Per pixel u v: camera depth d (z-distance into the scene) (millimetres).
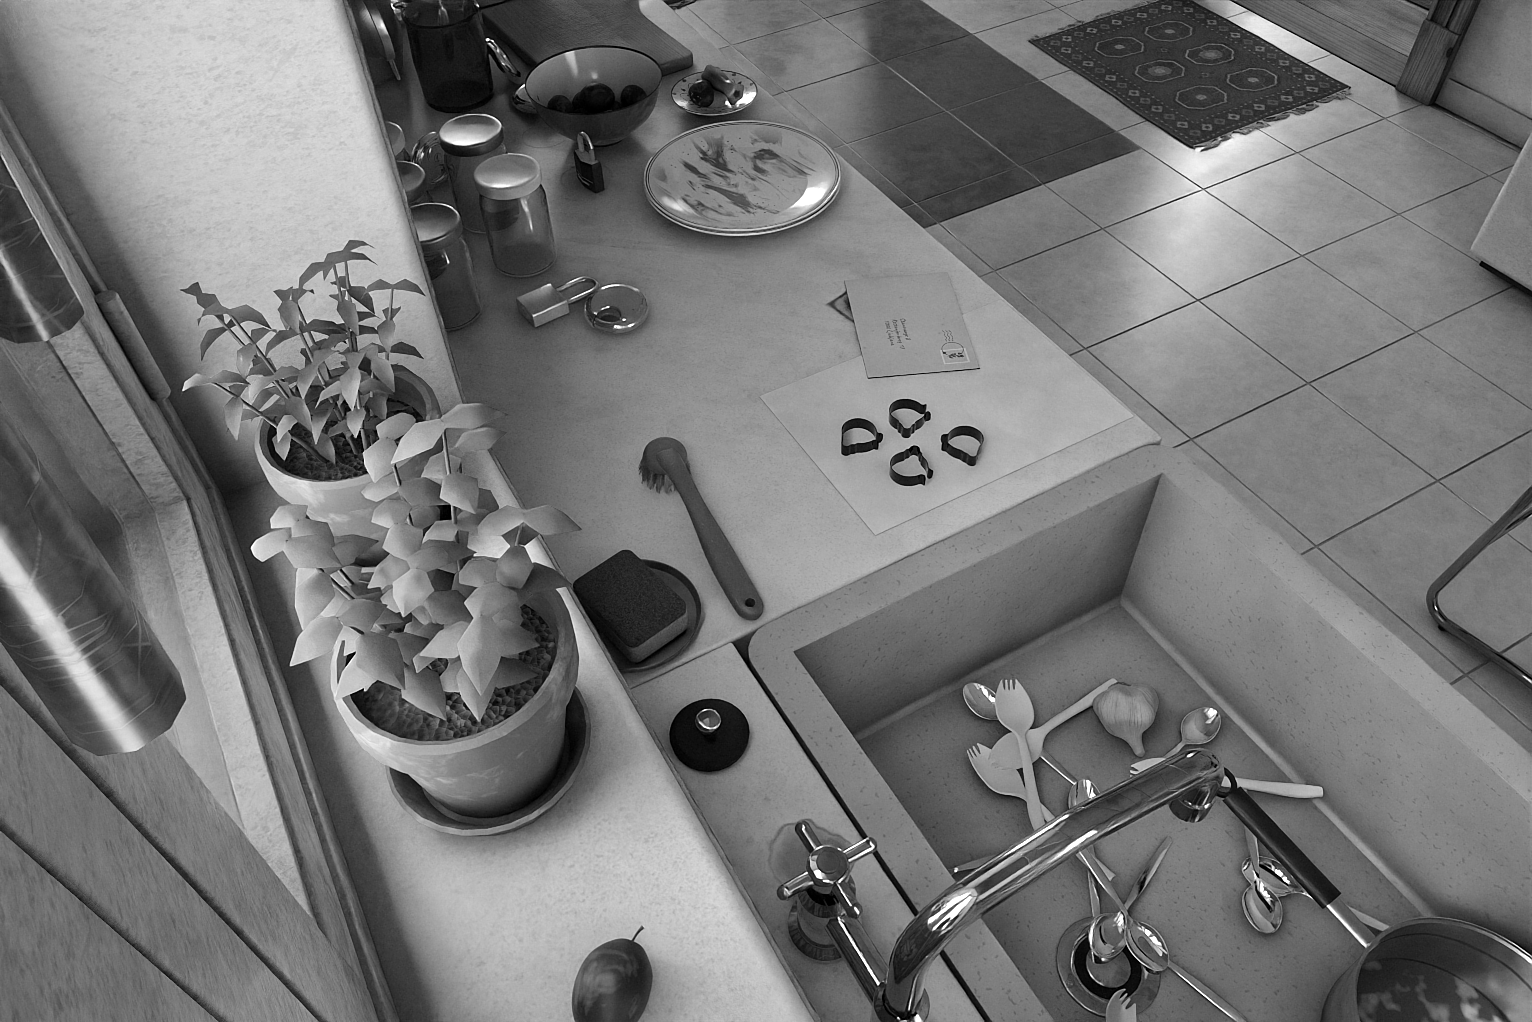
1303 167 2990
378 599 505
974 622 1059
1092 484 1046
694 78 1537
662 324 1218
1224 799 934
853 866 814
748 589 962
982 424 1105
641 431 1112
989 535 1009
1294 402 2409
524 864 589
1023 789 1029
